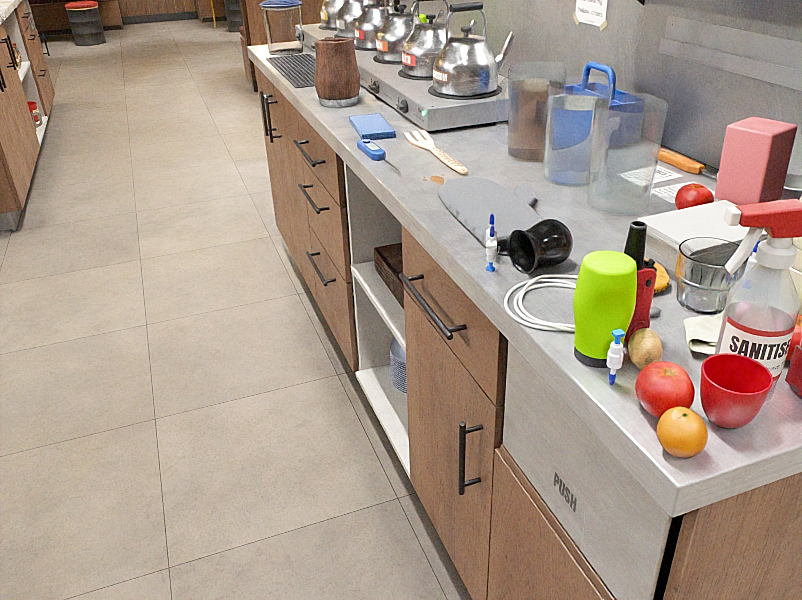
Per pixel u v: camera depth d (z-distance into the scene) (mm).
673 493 695
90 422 2181
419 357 1490
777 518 795
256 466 1990
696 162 1425
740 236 1027
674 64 1499
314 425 2137
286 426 2137
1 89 3379
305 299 2808
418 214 1286
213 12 8660
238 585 1647
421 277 1352
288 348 2507
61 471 1996
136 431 2138
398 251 1904
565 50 1871
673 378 745
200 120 5140
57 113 5434
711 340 869
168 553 1734
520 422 1068
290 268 3047
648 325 898
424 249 1319
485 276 1072
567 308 983
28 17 5036
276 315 2707
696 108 1464
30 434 2140
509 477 1147
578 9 1777
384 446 2047
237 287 2912
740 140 1099
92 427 2160
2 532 1808
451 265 1147
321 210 2035
